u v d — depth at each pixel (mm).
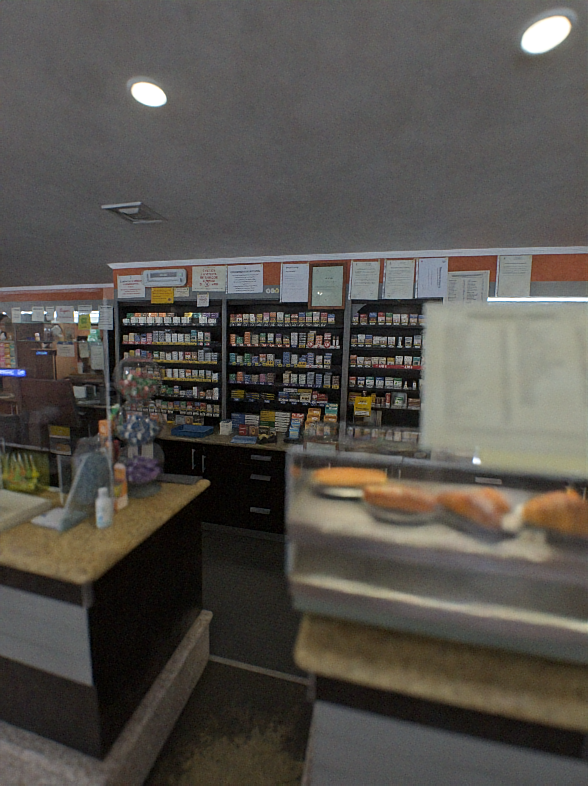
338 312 3021
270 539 2751
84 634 934
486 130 1135
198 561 1571
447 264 2510
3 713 1085
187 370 3180
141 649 1173
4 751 1021
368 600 669
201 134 1208
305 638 691
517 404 644
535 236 2127
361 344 2782
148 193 1689
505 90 954
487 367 680
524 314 694
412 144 1233
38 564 907
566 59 837
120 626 1062
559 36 772
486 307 716
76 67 910
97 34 809
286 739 1311
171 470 2831
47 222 2103
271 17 763
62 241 2490
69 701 1000
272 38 818
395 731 658
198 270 2984
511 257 2408
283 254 2729
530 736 587
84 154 1343
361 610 709
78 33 806
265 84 968
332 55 863
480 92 967
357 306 2735
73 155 1350
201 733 1323
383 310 2930
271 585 2214
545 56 833
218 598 2081
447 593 711
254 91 996
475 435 646
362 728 674
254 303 2922
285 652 1712
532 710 561
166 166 1430
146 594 1190
